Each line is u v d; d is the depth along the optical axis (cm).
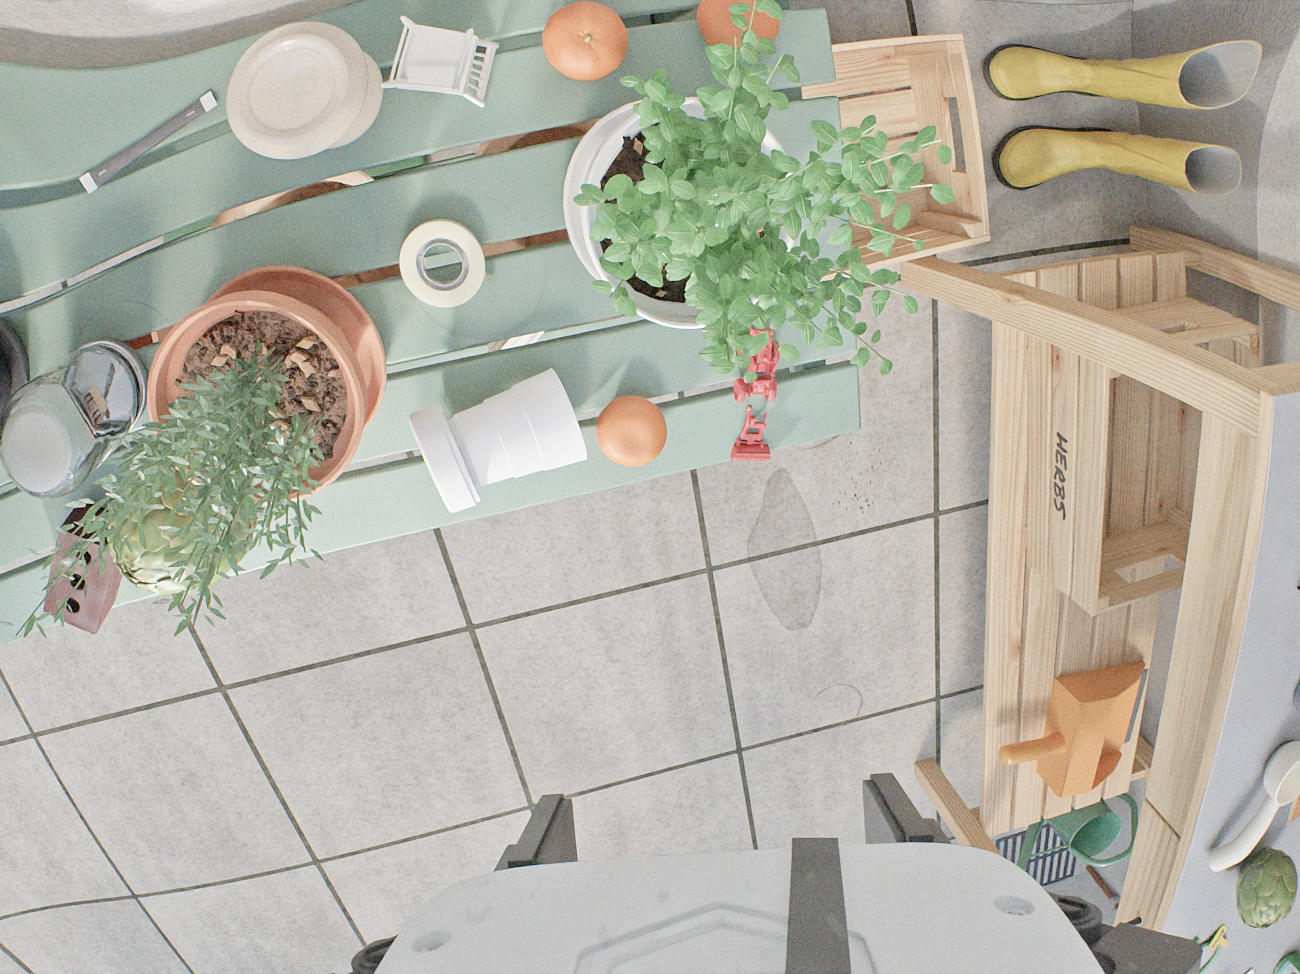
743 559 156.2
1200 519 83.0
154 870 163.0
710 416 65.9
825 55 55.2
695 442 66.7
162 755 150.9
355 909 177.7
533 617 153.1
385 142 52.6
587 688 162.9
